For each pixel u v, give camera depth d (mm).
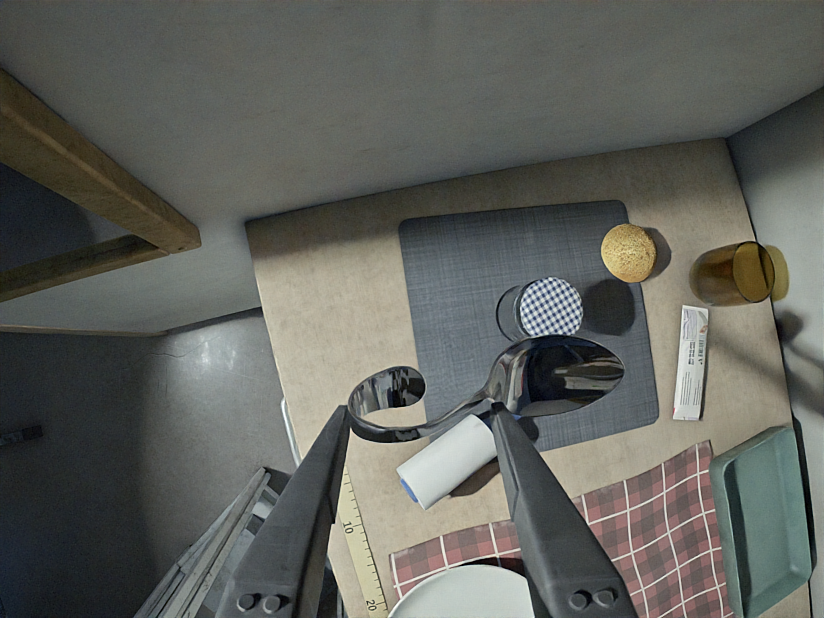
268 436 1293
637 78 339
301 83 247
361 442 473
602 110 397
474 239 504
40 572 1147
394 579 465
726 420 543
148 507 1223
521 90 324
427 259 495
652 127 477
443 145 402
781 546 544
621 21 250
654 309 536
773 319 567
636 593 507
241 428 1283
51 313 611
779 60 337
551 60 286
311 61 229
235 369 1293
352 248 486
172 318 1005
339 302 480
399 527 472
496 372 187
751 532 536
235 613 95
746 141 557
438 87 293
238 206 420
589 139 476
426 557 472
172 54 189
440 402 486
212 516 1250
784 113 486
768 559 539
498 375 188
